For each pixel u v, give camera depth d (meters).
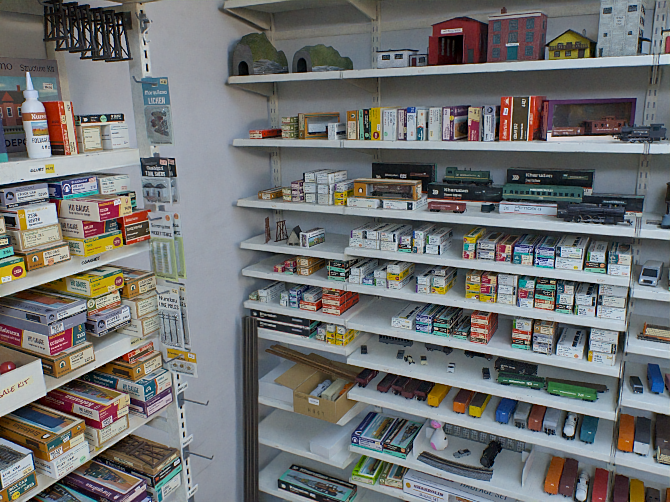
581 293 1.549
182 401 1.431
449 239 1.781
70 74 1.416
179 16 1.720
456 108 1.597
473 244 1.649
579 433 1.690
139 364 1.324
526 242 1.609
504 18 1.479
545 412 1.762
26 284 1.072
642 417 1.680
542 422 1.718
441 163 1.891
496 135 1.571
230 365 2.112
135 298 1.291
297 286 2.026
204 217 1.907
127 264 1.635
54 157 1.097
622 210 1.445
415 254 1.734
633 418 1.679
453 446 1.987
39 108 1.083
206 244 1.929
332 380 2.217
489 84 1.761
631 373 1.665
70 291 1.211
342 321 1.902
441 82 1.829
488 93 1.769
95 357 1.229
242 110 2.030
